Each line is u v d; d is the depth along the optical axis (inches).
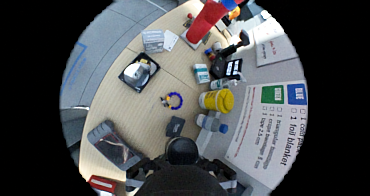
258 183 4.26
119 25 25.80
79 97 21.08
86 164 5.50
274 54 7.63
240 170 6.83
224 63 16.90
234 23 24.58
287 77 5.63
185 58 12.97
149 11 32.06
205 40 15.06
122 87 8.69
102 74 26.78
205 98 12.82
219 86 13.20
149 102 10.69
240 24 23.80
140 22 31.37
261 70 9.89
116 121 8.50
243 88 12.47
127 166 7.93
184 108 13.59
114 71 7.89
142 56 9.37
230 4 4.23
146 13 31.54
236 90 13.84
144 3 28.70
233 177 2.00
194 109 14.67
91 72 23.45
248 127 8.89
